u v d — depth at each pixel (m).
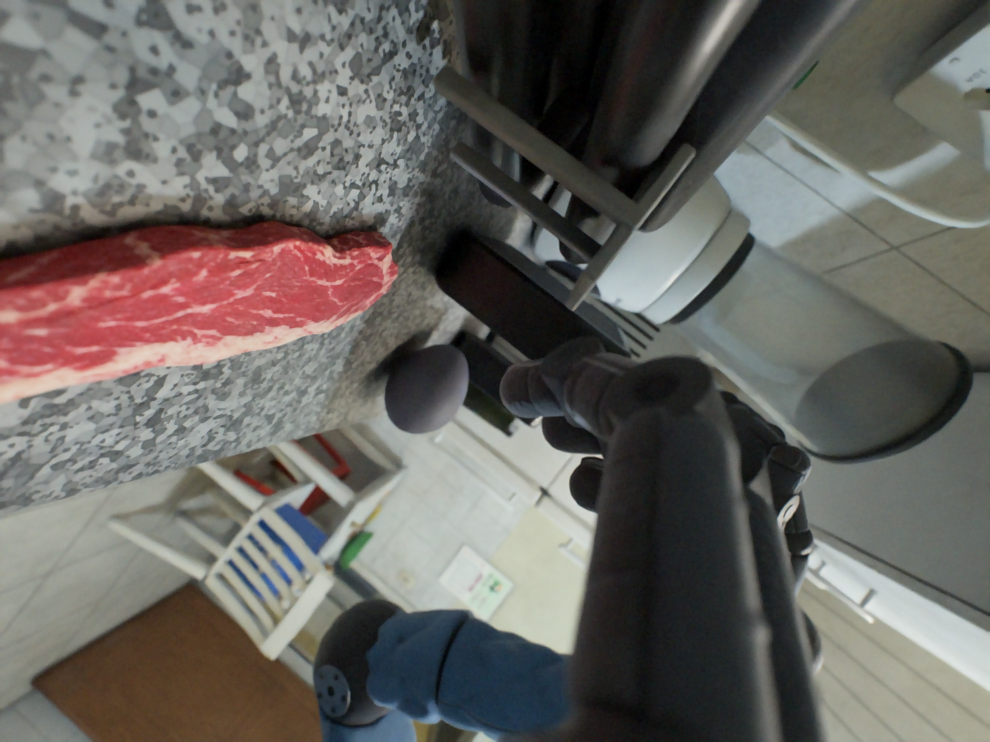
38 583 1.361
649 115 0.067
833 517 0.536
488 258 0.208
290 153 0.097
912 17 0.281
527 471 1.104
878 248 0.456
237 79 0.076
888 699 1.270
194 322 0.093
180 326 0.090
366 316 0.193
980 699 1.105
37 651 1.615
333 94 0.096
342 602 3.576
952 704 1.144
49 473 0.098
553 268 0.391
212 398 0.133
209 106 0.075
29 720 1.699
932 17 0.274
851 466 0.565
